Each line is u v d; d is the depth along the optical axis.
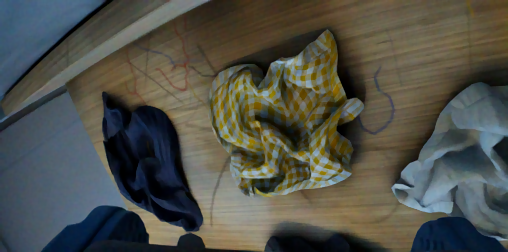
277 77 0.205
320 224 0.262
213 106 0.235
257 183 0.263
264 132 0.224
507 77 0.170
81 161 1.250
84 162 1.262
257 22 0.206
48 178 1.119
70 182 1.203
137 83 0.267
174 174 0.282
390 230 0.242
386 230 0.243
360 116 0.211
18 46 0.129
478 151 0.188
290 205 0.264
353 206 0.243
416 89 0.191
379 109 0.204
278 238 0.269
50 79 0.195
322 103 0.210
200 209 0.308
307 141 0.224
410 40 0.180
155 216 0.344
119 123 0.289
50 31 0.143
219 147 0.264
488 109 0.164
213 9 0.212
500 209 0.194
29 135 1.042
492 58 0.168
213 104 0.234
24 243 1.007
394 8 0.175
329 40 0.192
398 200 0.223
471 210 0.201
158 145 0.281
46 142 1.116
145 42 0.245
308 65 0.195
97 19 0.155
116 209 0.087
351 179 0.234
